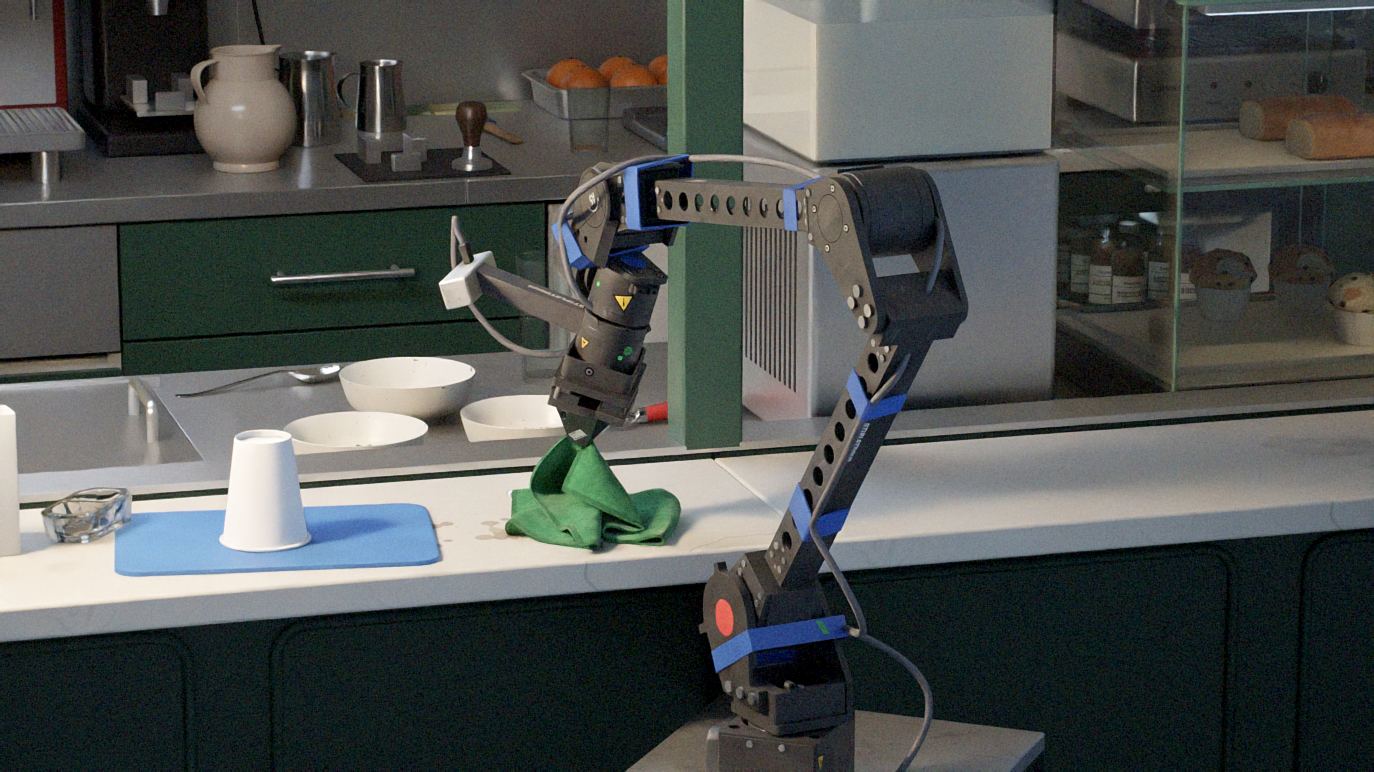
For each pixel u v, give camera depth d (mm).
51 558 3403
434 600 3368
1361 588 3985
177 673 3640
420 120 6017
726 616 3258
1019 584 3873
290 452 3417
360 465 3661
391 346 5566
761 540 3463
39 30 5634
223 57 5547
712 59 3659
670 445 3736
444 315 5579
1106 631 3912
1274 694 3982
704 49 3655
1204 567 3928
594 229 3389
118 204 5399
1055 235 3914
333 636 3677
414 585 3360
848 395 3099
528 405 3985
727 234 3700
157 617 3300
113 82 5814
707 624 3289
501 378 4277
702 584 3774
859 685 3846
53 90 5658
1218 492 3626
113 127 5735
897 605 3839
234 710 3664
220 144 5550
